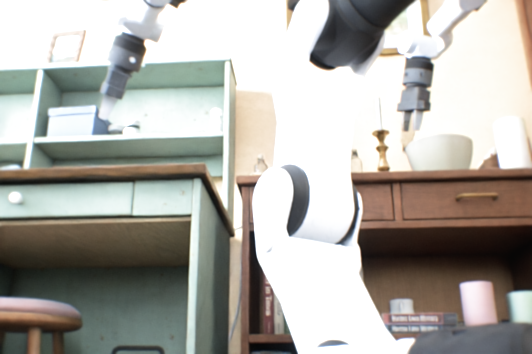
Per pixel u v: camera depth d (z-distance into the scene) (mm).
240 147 1980
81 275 1810
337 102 1096
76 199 1321
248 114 2021
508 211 1414
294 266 987
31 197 1333
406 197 1448
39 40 2202
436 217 1425
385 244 1594
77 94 2063
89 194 1323
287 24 2104
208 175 1330
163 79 1982
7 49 2200
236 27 2147
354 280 999
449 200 1436
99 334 1743
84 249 1578
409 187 1456
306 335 952
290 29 1103
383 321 1378
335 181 1060
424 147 1544
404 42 1715
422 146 1548
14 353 1745
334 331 896
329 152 1070
